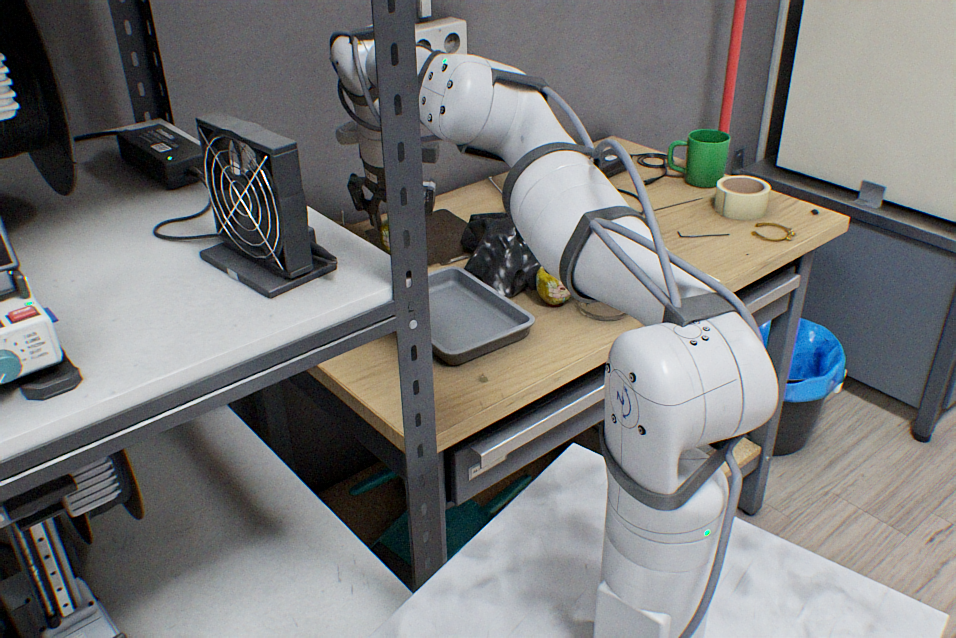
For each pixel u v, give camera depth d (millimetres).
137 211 928
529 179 767
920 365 2162
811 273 2314
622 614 711
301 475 1812
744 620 800
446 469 1269
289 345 729
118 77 1266
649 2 1933
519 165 785
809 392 2030
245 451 1316
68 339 714
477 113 873
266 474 1271
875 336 2231
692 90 2158
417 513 926
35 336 639
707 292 650
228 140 794
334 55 1141
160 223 893
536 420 1263
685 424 586
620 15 1889
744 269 1456
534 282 1381
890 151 2069
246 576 1107
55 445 627
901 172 2066
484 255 1405
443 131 890
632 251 697
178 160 966
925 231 2019
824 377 2022
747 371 597
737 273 1445
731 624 796
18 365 624
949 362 2086
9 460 609
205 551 1145
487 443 1221
